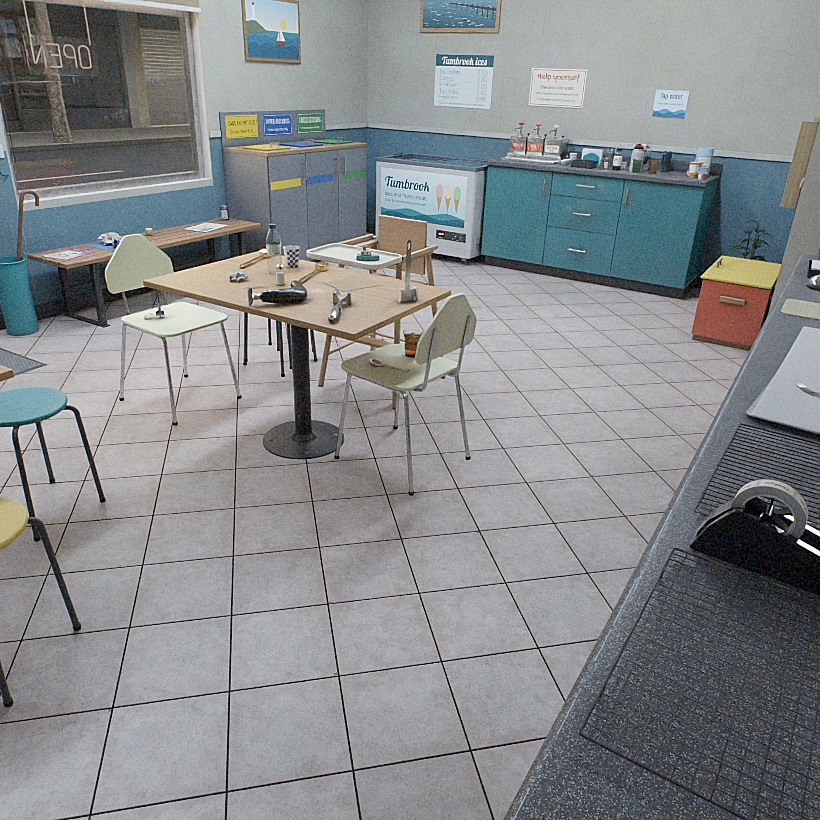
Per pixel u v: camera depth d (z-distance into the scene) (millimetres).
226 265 3171
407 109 6765
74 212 4634
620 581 2398
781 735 806
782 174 5308
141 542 2501
